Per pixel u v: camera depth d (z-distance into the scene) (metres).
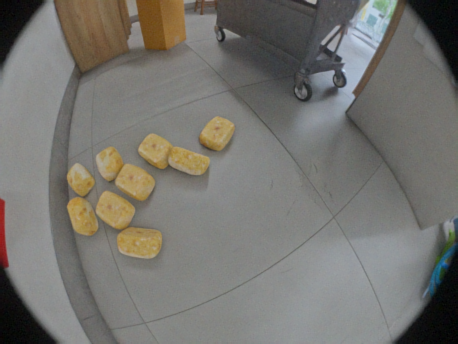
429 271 0.274
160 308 0.305
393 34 0.265
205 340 0.269
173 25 0.771
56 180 0.372
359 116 0.600
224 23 0.762
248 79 0.718
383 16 1.653
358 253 0.378
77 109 0.614
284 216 0.437
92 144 0.520
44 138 0.353
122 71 0.756
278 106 0.639
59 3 0.296
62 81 0.522
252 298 0.333
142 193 0.401
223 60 0.798
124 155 0.503
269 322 0.298
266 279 0.357
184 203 0.443
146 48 0.890
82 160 0.485
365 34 2.455
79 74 0.747
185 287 0.340
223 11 0.711
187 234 0.405
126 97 0.641
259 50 0.893
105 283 0.314
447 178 0.245
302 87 0.606
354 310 0.286
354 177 0.504
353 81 0.851
